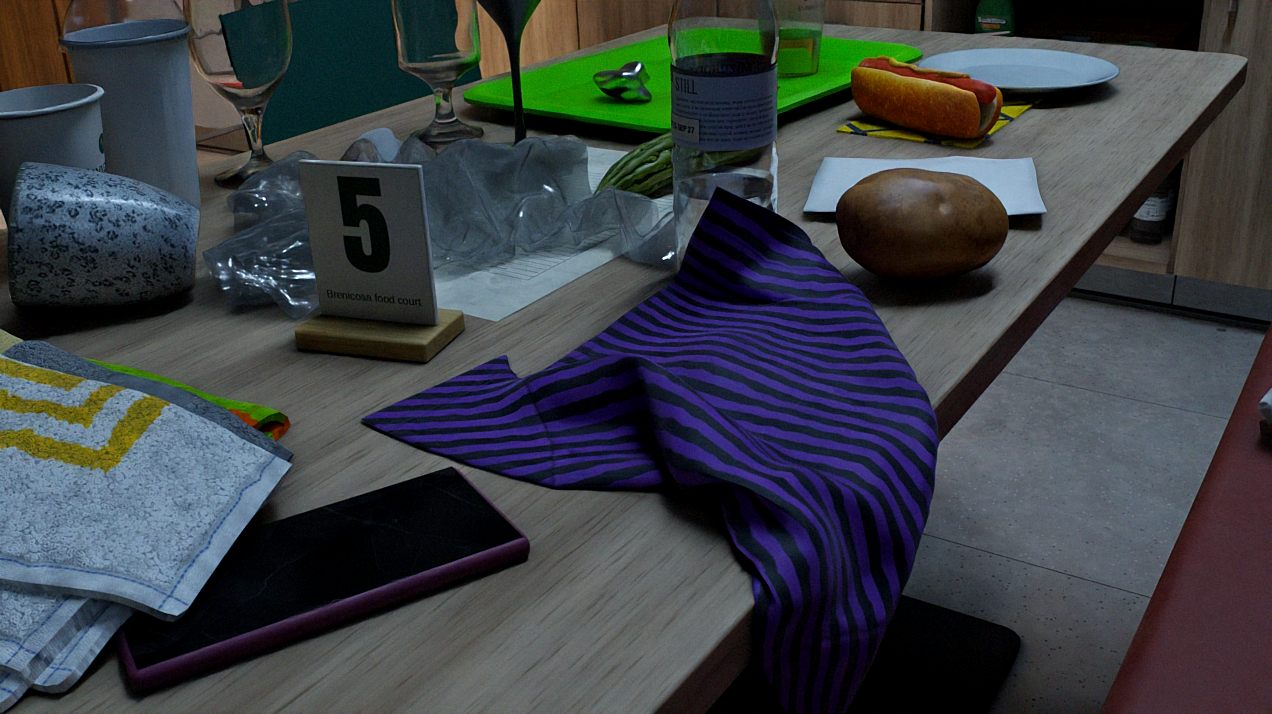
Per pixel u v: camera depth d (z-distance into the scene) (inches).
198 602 17.06
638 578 17.86
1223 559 37.00
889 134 40.14
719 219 26.93
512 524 18.69
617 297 28.07
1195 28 107.82
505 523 18.66
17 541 17.12
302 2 59.69
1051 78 45.85
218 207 36.10
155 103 33.55
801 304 26.28
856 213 26.84
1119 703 31.57
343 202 25.19
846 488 19.40
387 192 24.75
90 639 16.28
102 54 32.53
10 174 30.15
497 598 17.54
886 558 19.72
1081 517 71.80
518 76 38.64
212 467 19.05
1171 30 102.89
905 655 60.05
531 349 25.58
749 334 24.97
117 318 28.23
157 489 18.24
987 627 61.74
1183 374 88.57
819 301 26.12
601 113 41.18
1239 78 48.32
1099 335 95.54
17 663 15.76
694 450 19.25
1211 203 92.08
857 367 23.44
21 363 20.01
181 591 16.82
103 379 21.07
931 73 39.86
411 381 24.39
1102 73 45.32
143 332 27.37
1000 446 80.06
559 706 15.36
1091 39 103.88
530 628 16.87
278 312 28.12
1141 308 99.90
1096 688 57.99
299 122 59.80
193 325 27.62
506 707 15.38
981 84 37.97
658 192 35.45
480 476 20.79
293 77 59.41
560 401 22.16
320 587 17.29
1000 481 76.00
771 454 20.44
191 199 35.49
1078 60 47.44
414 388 24.09
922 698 57.09
